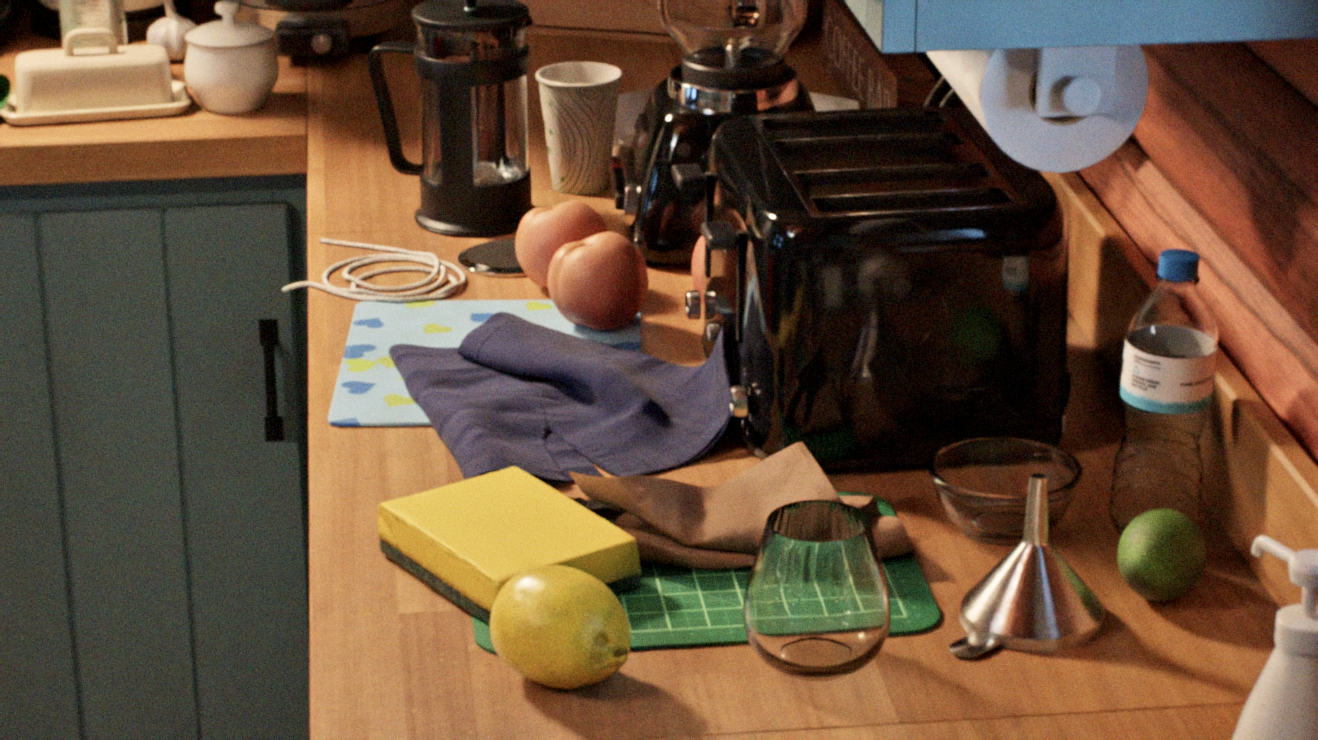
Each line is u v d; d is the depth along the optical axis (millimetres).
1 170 2845
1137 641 1824
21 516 3007
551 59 3115
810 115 2243
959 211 2025
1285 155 1905
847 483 2056
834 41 3002
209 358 2967
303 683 3116
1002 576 1832
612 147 2679
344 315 2380
